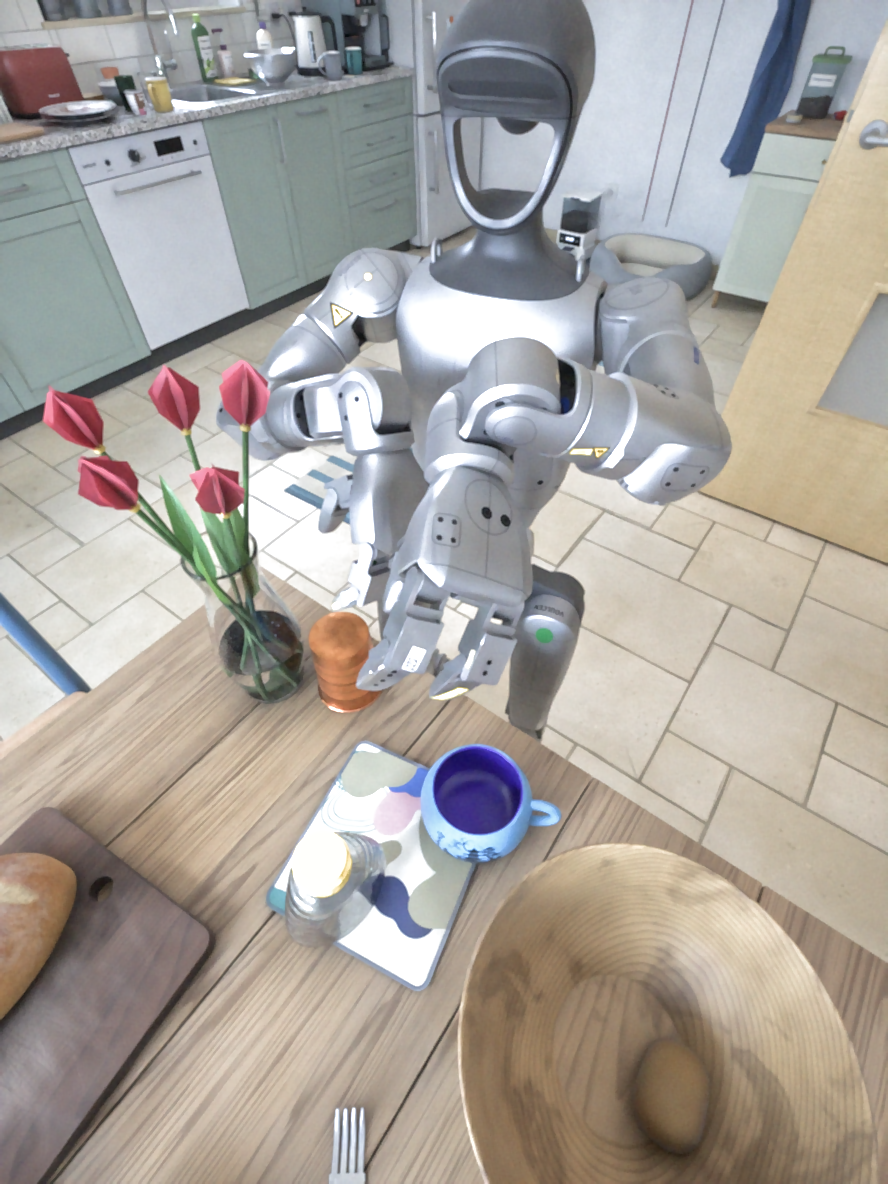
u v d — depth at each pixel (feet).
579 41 1.273
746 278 9.544
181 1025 1.532
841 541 6.112
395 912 1.689
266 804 1.915
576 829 1.856
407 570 1.110
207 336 9.346
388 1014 1.538
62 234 6.960
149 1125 1.396
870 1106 1.131
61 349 7.517
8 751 3.062
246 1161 1.353
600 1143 1.337
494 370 1.072
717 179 10.093
